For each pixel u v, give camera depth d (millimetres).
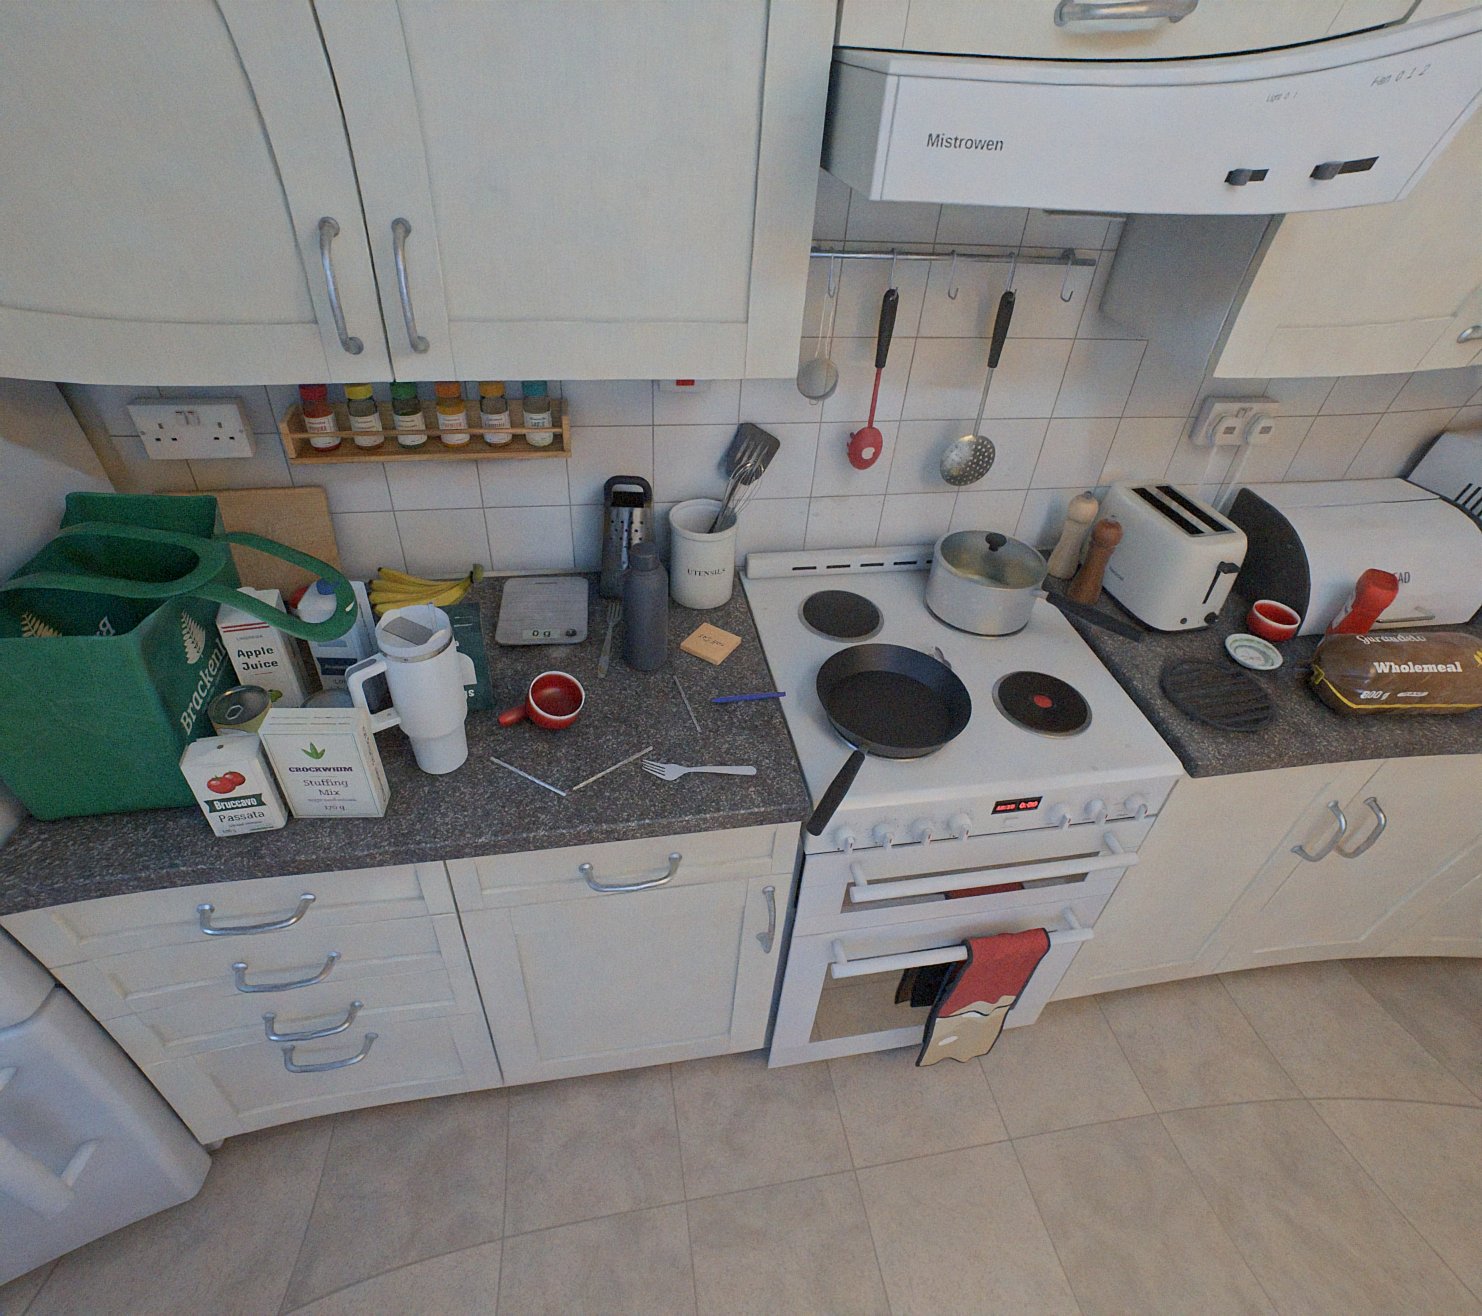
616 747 1189
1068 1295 1462
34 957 1086
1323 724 1326
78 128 797
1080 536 1572
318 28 769
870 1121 1649
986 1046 1608
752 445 1450
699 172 896
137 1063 1246
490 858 1105
